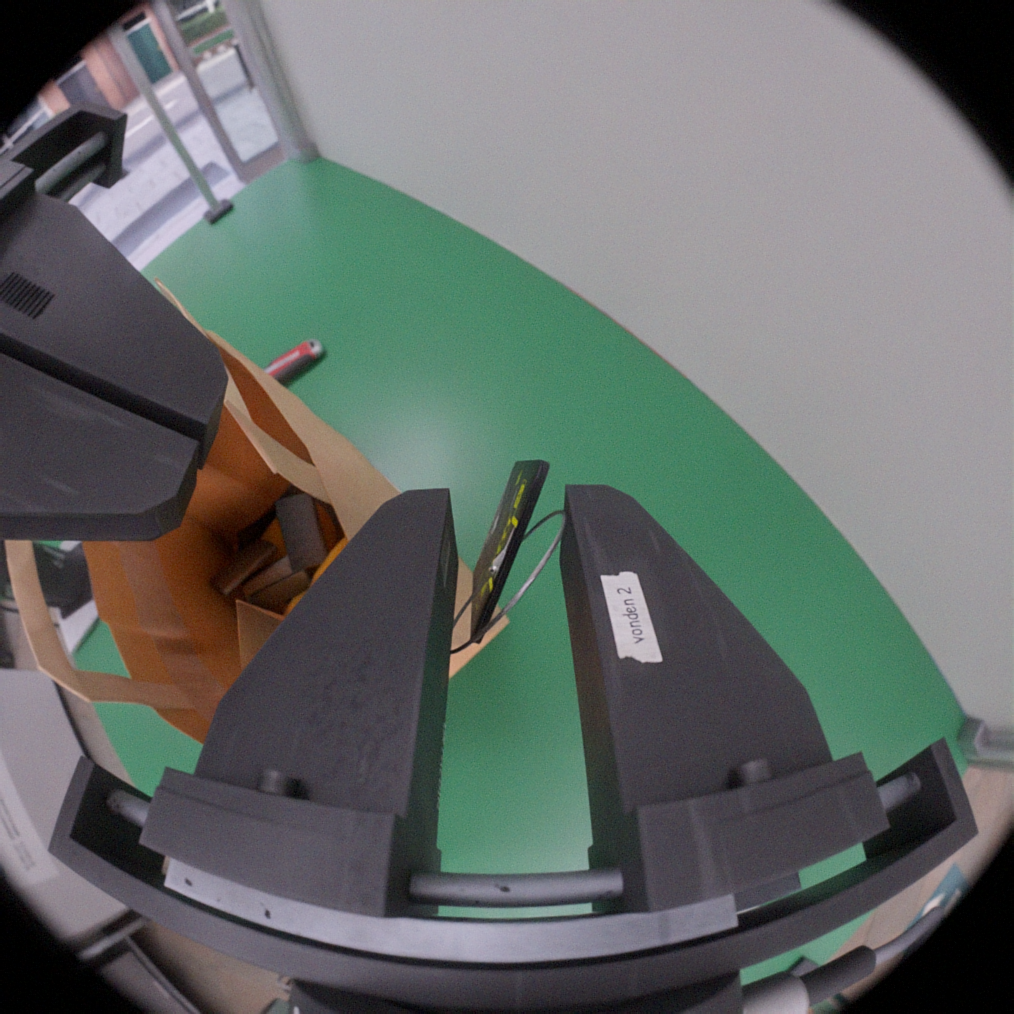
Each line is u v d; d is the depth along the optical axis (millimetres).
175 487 56
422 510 93
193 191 2017
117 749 347
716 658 60
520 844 319
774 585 373
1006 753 199
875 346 225
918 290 164
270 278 532
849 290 214
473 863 314
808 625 358
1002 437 155
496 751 347
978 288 121
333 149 594
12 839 420
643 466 416
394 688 59
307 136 609
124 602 176
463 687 366
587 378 448
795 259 236
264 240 565
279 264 540
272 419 326
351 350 477
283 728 53
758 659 58
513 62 253
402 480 425
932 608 300
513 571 394
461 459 428
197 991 689
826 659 346
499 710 358
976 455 185
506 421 438
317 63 391
